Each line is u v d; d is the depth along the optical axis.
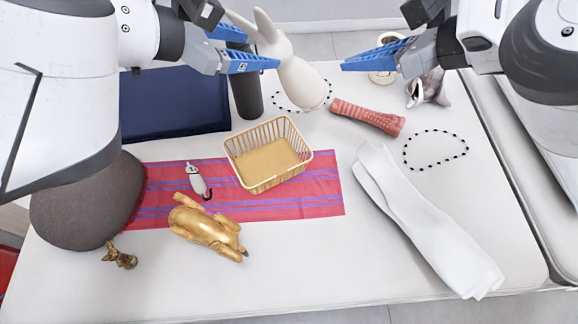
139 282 0.601
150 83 0.828
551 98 0.208
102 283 0.599
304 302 0.595
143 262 0.618
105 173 0.589
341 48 1.843
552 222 0.673
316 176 0.714
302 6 1.753
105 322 0.579
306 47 1.845
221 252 0.491
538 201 0.700
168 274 0.608
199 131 0.767
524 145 0.768
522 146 0.767
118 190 0.600
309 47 1.845
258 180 0.704
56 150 0.240
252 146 0.754
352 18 1.848
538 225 0.686
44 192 0.560
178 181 0.705
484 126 0.839
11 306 0.582
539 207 0.694
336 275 0.612
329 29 1.893
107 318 0.578
